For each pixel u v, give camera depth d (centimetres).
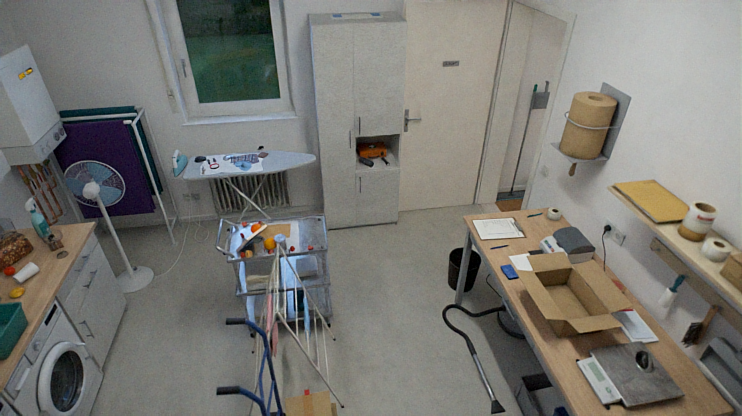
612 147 250.3
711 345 188.2
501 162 441.9
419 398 283.0
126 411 274.5
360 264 389.9
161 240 417.5
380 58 335.5
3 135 278.8
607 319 208.5
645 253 232.7
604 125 241.5
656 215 195.0
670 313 219.0
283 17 358.8
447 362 305.6
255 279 288.0
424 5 340.3
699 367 204.0
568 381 198.0
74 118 341.7
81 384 259.2
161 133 385.3
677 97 203.1
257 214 451.4
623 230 248.1
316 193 450.1
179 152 364.8
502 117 411.3
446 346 316.9
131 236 422.5
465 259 320.3
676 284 206.8
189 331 327.6
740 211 177.4
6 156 287.1
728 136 179.6
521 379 270.4
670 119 208.4
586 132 244.4
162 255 399.5
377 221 429.4
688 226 182.3
